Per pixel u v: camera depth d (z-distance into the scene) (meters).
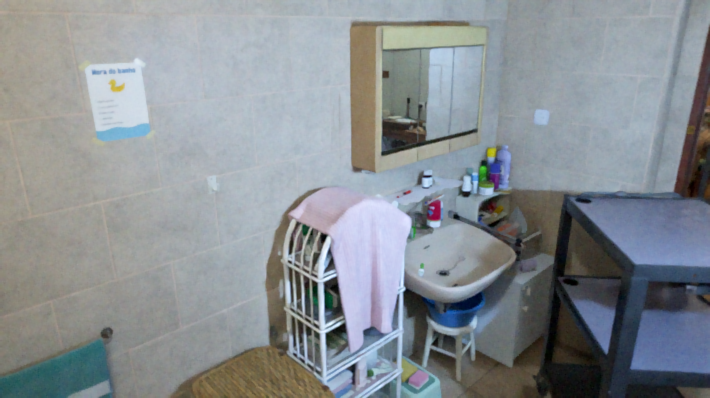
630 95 2.263
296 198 1.895
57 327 1.395
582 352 2.819
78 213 1.363
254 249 1.812
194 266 1.654
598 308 1.944
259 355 1.832
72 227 1.360
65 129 1.293
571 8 2.366
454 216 2.634
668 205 1.962
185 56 1.468
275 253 1.886
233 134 1.641
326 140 1.933
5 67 1.174
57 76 1.252
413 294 2.609
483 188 2.662
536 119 2.611
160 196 1.515
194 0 1.449
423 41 1.973
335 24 1.831
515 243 2.327
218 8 1.505
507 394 2.428
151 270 1.551
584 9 2.324
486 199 2.897
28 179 1.261
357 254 1.773
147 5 1.362
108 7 1.296
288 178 1.846
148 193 1.487
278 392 1.650
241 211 1.734
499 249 2.344
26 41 1.191
